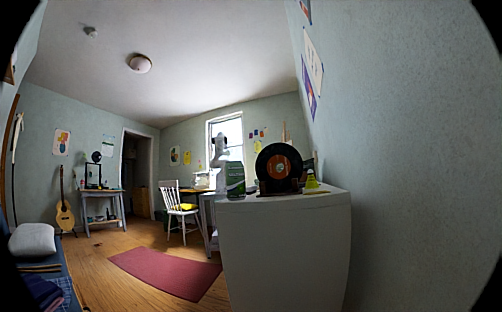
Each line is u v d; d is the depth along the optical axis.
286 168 0.513
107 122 1.998
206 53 1.476
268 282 0.342
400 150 0.175
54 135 0.846
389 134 0.204
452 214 0.054
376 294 0.175
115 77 1.318
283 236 0.354
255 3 0.899
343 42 0.281
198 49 1.385
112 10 0.464
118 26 0.671
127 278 0.666
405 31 0.079
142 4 0.593
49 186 0.694
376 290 0.182
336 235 0.313
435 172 0.093
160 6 0.702
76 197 1.206
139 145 3.782
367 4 0.117
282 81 2.217
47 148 0.706
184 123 3.206
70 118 1.158
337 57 0.362
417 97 0.110
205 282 0.880
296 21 0.748
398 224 0.173
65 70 0.620
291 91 2.524
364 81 0.254
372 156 0.290
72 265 0.375
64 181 1.016
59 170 0.938
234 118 2.939
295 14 0.687
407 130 0.149
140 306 0.430
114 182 2.079
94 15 0.369
